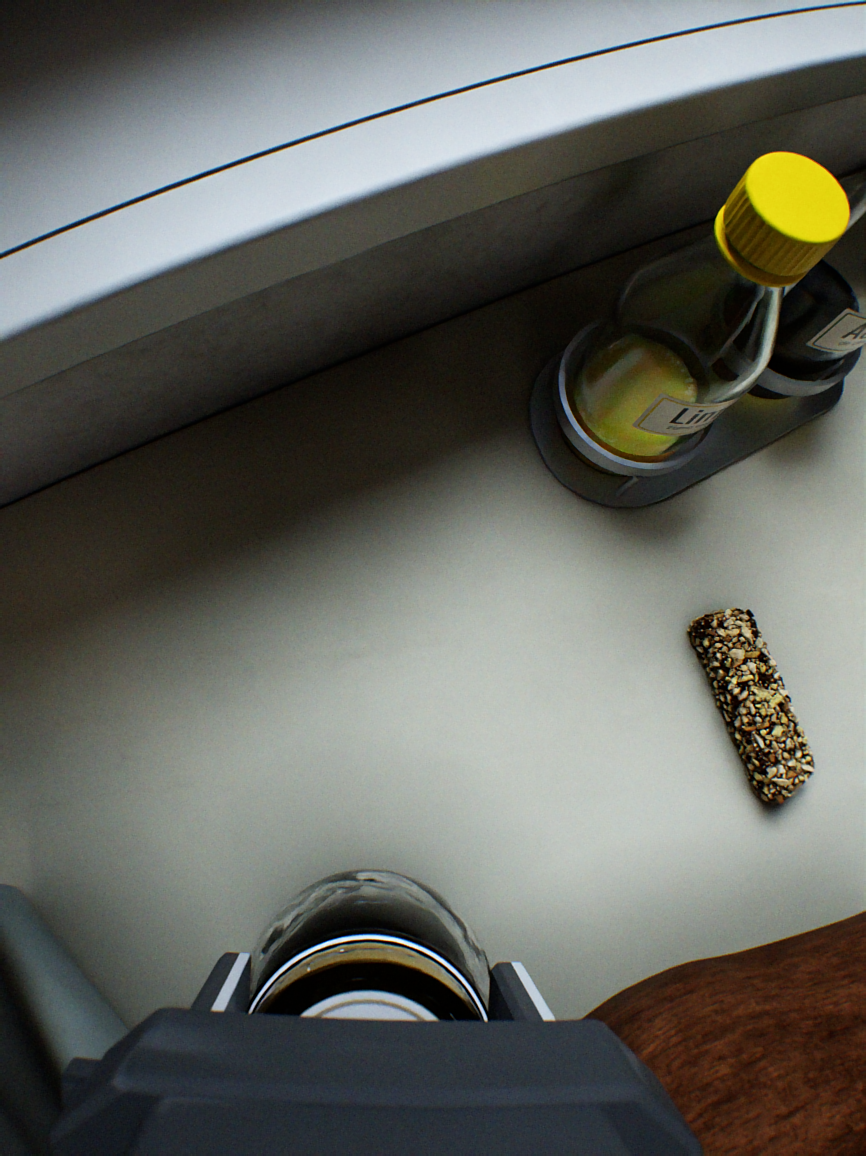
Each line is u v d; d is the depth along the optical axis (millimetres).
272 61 178
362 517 278
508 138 176
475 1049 120
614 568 280
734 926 251
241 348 251
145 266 160
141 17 179
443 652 268
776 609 281
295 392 289
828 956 184
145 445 280
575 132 181
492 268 281
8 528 268
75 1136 101
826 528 291
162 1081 104
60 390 223
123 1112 102
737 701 257
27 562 265
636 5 193
